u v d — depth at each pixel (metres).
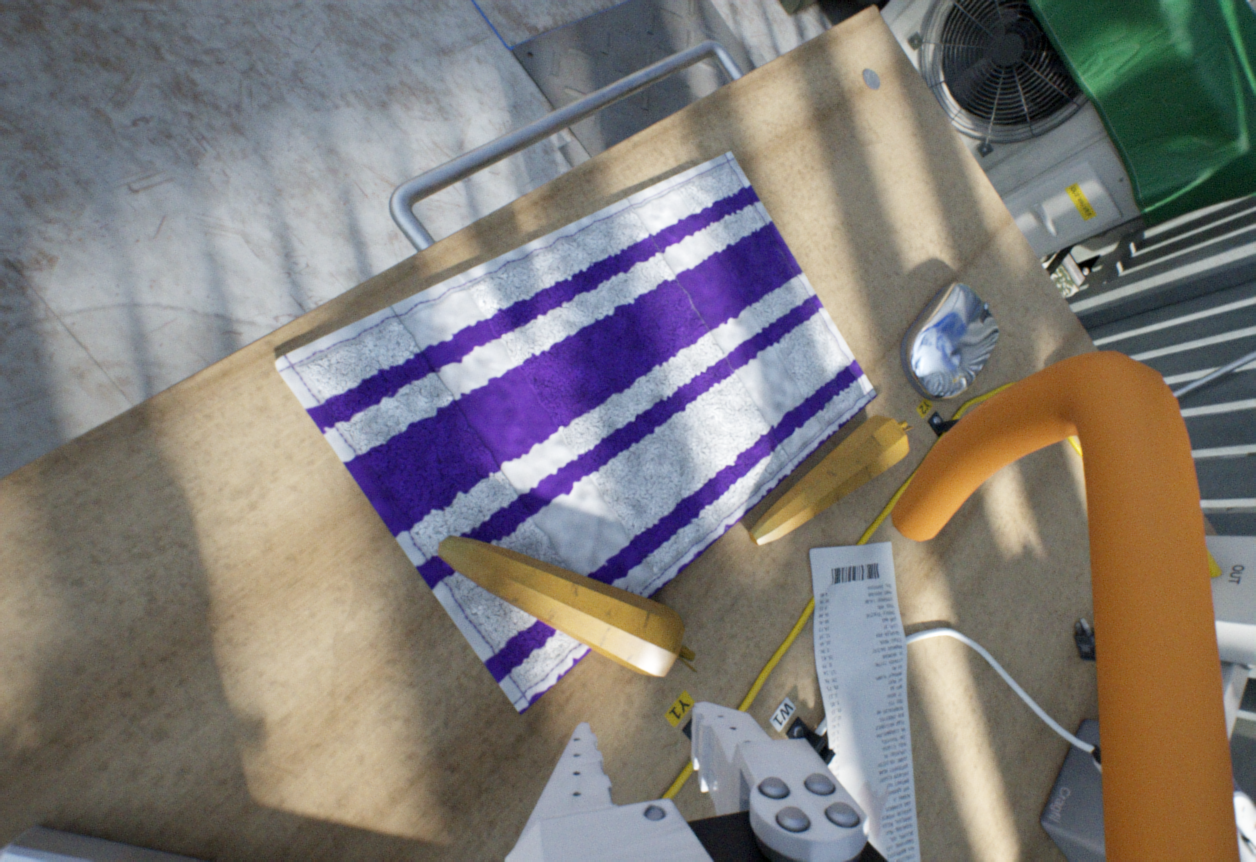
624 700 0.276
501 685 0.251
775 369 0.345
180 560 0.217
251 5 1.010
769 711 0.306
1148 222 1.329
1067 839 0.354
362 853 0.223
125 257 0.869
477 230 0.288
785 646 0.314
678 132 0.353
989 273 0.457
